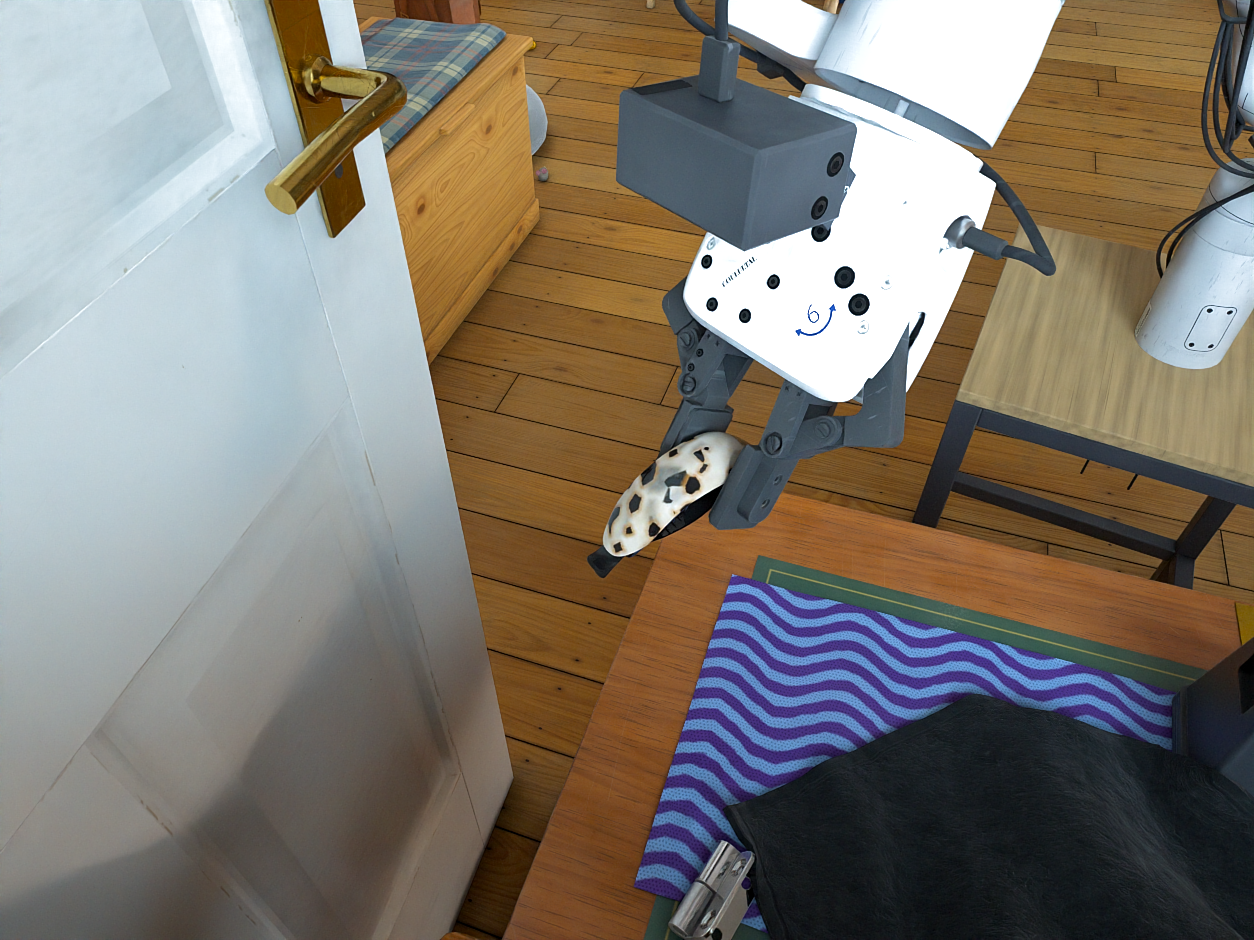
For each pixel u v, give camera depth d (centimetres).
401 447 71.0
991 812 48.2
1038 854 45.6
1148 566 153.3
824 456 172.0
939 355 192.6
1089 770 49.0
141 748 50.0
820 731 52.8
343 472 65.4
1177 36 310.8
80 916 46.5
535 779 128.1
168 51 40.9
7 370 35.8
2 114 33.7
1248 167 79.2
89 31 36.5
